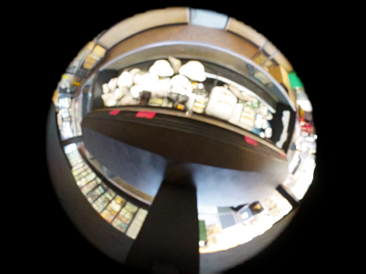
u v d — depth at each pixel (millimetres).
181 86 374
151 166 225
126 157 235
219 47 142
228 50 137
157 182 249
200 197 249
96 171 2544
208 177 207
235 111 496
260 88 327
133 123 250
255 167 187
